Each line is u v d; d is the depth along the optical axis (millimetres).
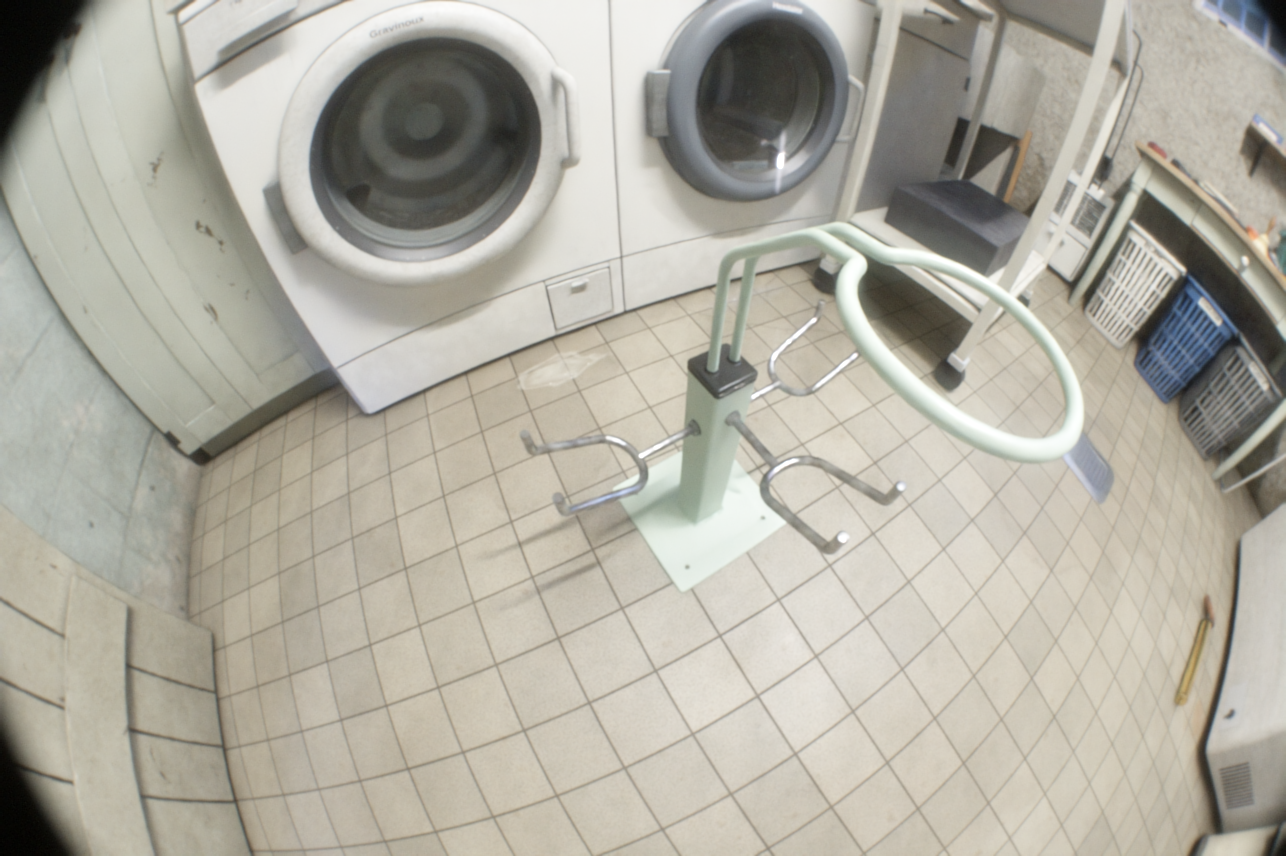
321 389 772
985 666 473
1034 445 121
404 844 310
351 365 619
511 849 337
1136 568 527
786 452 703
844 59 546
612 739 443
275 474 640
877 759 414
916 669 485
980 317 652
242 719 349
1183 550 527
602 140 567
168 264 318
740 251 261
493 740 428
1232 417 537
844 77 579
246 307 500
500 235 573
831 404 769
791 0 422
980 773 373
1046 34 426
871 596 555
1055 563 562
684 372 806
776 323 904
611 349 841
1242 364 530
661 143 624
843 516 633
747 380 382
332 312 527
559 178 550
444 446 696
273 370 618
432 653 489
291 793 304
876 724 444
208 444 623
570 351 837
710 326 889
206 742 263
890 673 486
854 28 522
